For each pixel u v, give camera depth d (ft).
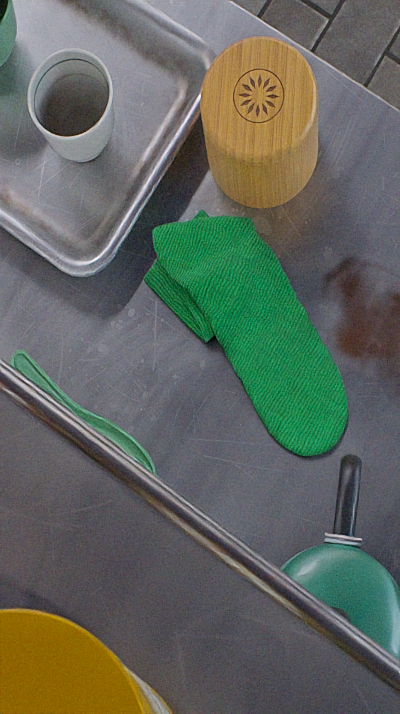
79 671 1.078
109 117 2.974
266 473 2.910
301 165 2.957
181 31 3.113
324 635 1.332
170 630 1.450
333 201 3.059
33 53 3.203
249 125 2.865
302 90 2.878
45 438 1.513
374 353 2.960
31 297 3.049
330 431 2.913
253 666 1.434
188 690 1.432
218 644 1.442
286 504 2.890
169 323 3.011
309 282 3.014
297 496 2.893
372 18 6.425
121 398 2.974
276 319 2.986
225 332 2.960
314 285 3.011
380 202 3.051
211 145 2.914
